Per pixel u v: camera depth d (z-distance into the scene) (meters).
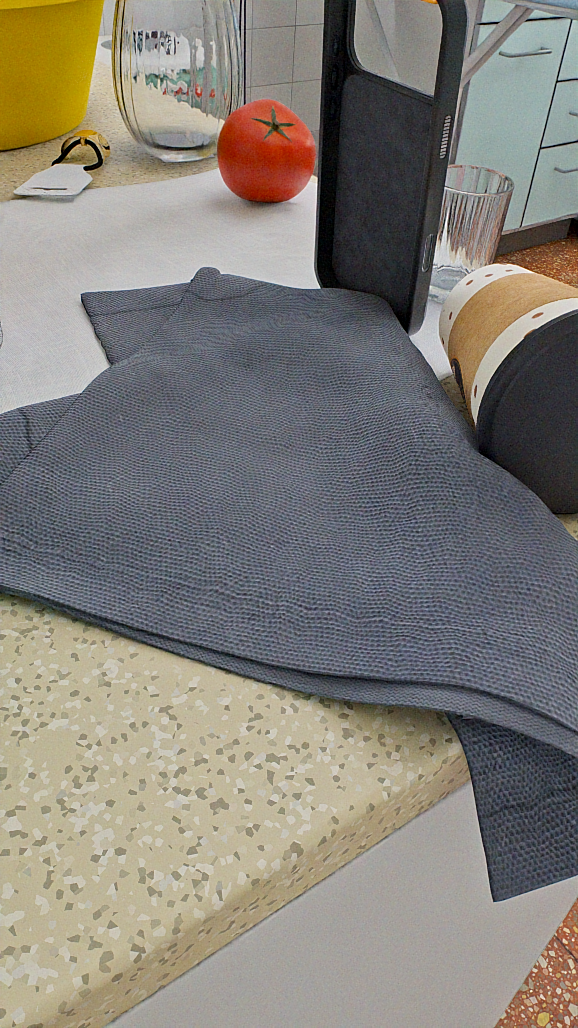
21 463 0.308
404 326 0.408
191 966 0.215
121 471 0.316
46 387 0.369
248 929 0.227
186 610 0.270
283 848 0.214
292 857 0.214
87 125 0.663
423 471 0.299
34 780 0.224
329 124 0.400
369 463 0.316
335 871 0.240
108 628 0.263
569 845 0.245
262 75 2.419
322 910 0.251
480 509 0.285
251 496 0.308
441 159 0.352
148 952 0.195
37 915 0.197
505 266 0.368
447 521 0.284
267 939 0.237
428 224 0.371
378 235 0.412
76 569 0.281
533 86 2.271
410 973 0.382
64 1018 0.187
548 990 1.011
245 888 0.207
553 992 1.010
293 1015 0.303
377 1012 0.390
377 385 0.344
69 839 0.212
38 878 0.204
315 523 0.302
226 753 0.234
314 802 0.224
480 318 0.331
